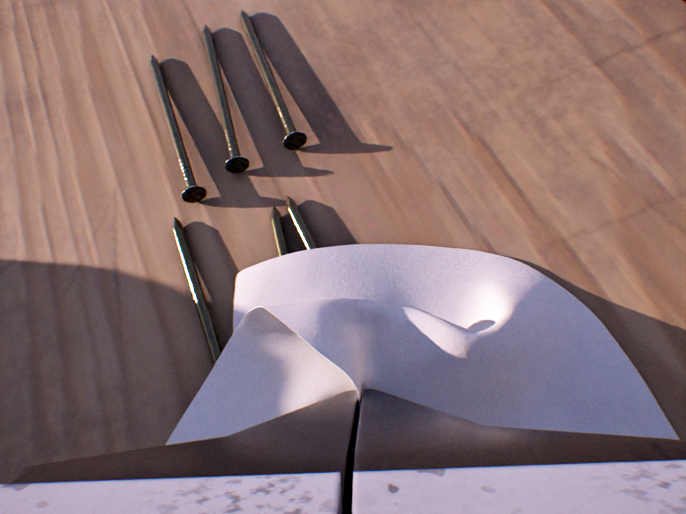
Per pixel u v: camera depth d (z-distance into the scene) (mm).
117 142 173
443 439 68
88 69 190
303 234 144
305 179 155
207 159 164
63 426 138
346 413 90
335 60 171
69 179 171
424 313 118
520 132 149
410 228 143
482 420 116
